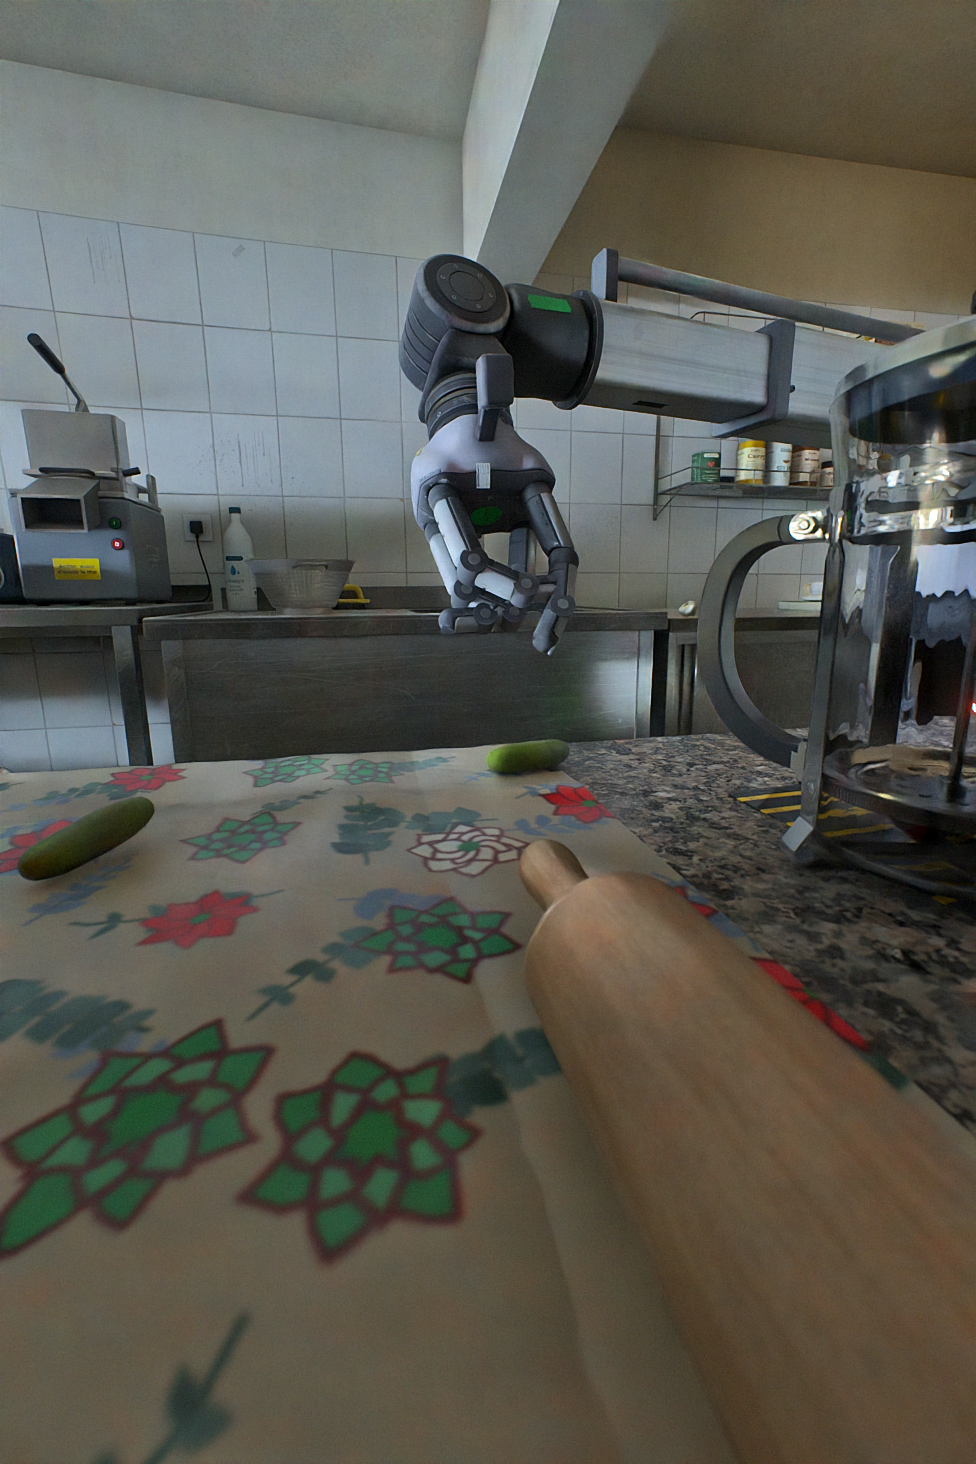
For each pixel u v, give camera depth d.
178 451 1.880
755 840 0.253
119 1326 0.085
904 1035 0.141
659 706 1.609
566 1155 0.110
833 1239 0.059
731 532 2.326
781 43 1.701
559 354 0.438
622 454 2.178
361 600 1.944
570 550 0.366
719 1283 0.064
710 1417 0.076
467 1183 0.104
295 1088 0.124
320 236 1.851
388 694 1.407
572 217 1.991
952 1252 0.056
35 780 0.329
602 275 0.467
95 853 0.227
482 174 1.624
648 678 1.533
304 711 1.374
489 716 1.469
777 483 2.089
